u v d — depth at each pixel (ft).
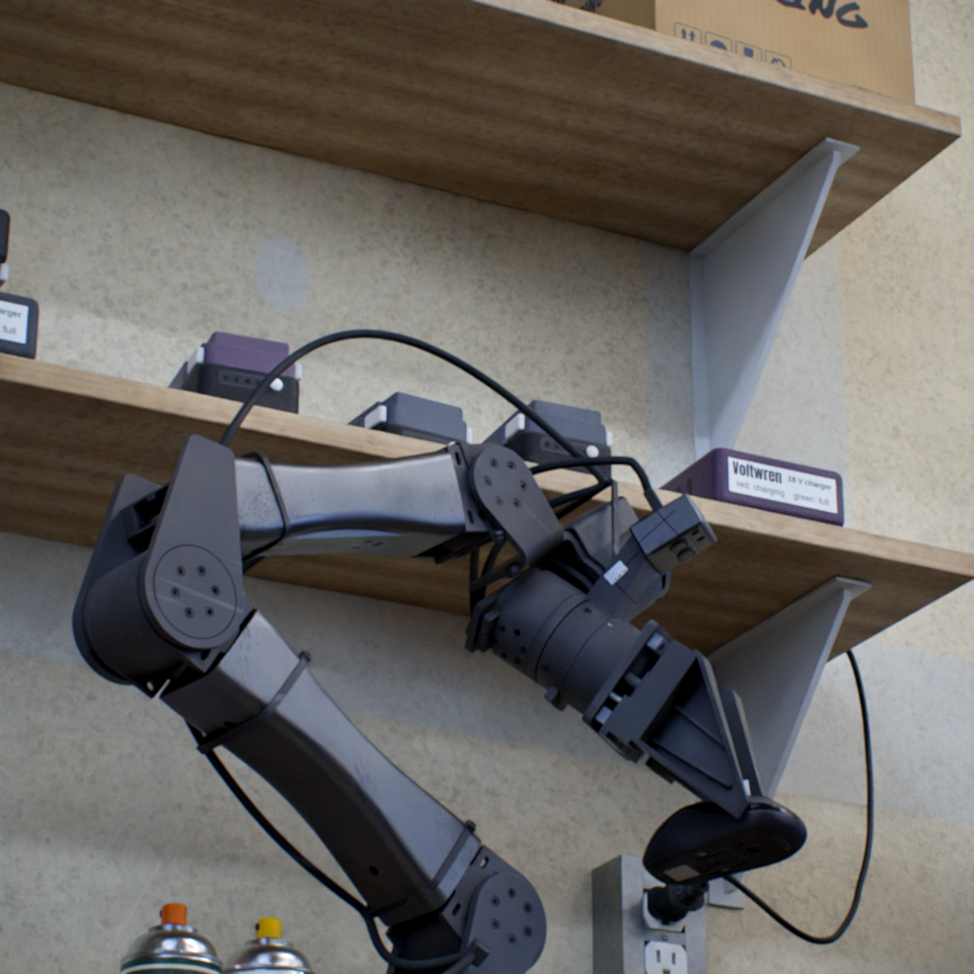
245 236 7.309
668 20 7.156
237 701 5.238
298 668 5.318
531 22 6.891
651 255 7.881
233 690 5.227
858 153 7.452
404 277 7.485
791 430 7.883
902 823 7.577
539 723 7.181
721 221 7.783
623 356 7.716
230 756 6.767
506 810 7.051
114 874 6.530
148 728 6.698
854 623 7.236
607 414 7.622
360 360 7.331
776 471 6.834
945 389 8.193
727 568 6.903
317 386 7.245
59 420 6.142
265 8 6.837
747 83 7.141
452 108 7.251
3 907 6.384
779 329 7.993
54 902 6.442
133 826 6.593
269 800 6.772
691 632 7.296
